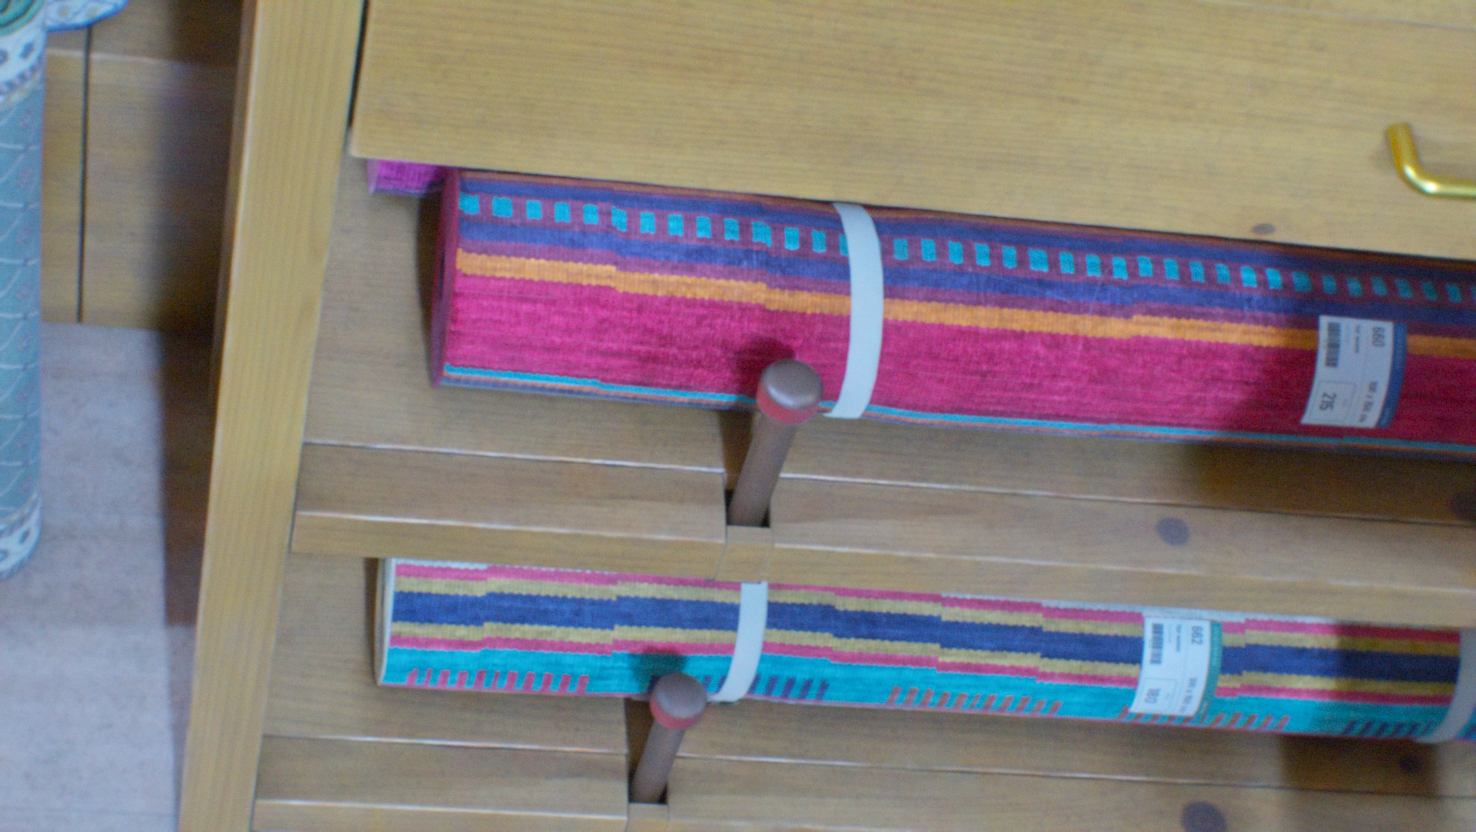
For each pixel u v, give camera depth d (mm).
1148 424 1671
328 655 1901
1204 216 1404
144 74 1887
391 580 1819
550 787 1875
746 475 1598
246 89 1815
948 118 1335
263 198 1355
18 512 1913
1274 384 1664
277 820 1847
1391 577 1701
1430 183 1336
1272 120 1350
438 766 1868
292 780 1839
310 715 1871
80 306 2118
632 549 1616
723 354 1601
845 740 1945
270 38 1268
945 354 1621
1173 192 1388
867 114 1329
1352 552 1707
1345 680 1950
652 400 1630
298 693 1879
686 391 1618
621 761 1898
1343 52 1315
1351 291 1680
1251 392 1664
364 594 1935
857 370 1619
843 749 1940
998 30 1289
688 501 1628
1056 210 1394
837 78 1308
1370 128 1359
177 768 1906
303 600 1922
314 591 1929
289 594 1923
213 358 2038
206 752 1771
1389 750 2035
